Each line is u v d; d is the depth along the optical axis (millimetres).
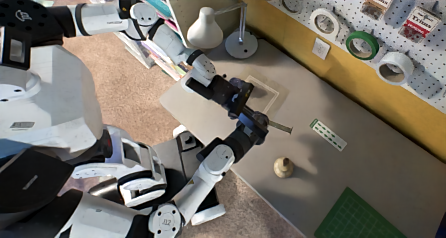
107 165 948
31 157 552
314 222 1068
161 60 2051
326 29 1089
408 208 1097
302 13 1114
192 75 931
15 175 518
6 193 496
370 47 993
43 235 529
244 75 1377
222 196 1784
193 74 929
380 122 1268
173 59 925
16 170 524
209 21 1007
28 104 593
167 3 1070
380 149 1208
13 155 563
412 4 770
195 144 1732
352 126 1257
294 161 1178
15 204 492
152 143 1943
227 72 1385
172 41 915
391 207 1097
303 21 1145
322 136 1232
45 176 543
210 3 1255
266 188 1125
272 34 1435
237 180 1832
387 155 1196
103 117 2031
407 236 1052
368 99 1267
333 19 962
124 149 1186
